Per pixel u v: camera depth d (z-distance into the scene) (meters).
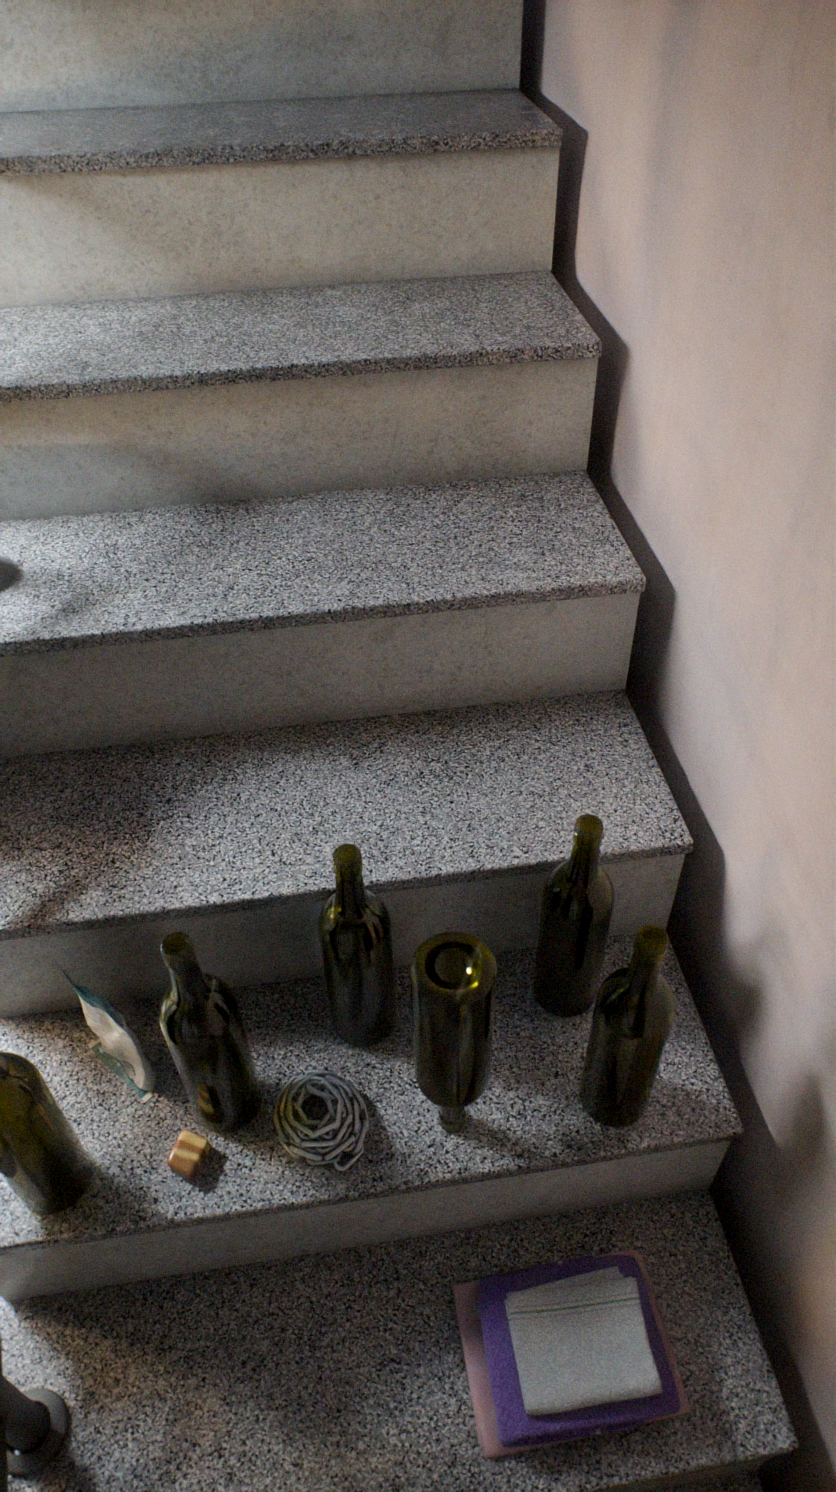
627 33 1.126
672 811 1.143
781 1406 1.020
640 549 1.289
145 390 1.177
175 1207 0.997
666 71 1.032
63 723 1.196
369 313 1.302
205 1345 1.066
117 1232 0.983
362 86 1.443
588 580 1.165
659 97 1.057
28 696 1.161
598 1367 0.993
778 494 0.899
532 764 1.201
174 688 1.186
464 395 1.259
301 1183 1.015
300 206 1.310
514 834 1.120
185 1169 1.002
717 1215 1.163
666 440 1.154
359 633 1.174
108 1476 0.980
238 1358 1.056
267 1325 1.080
